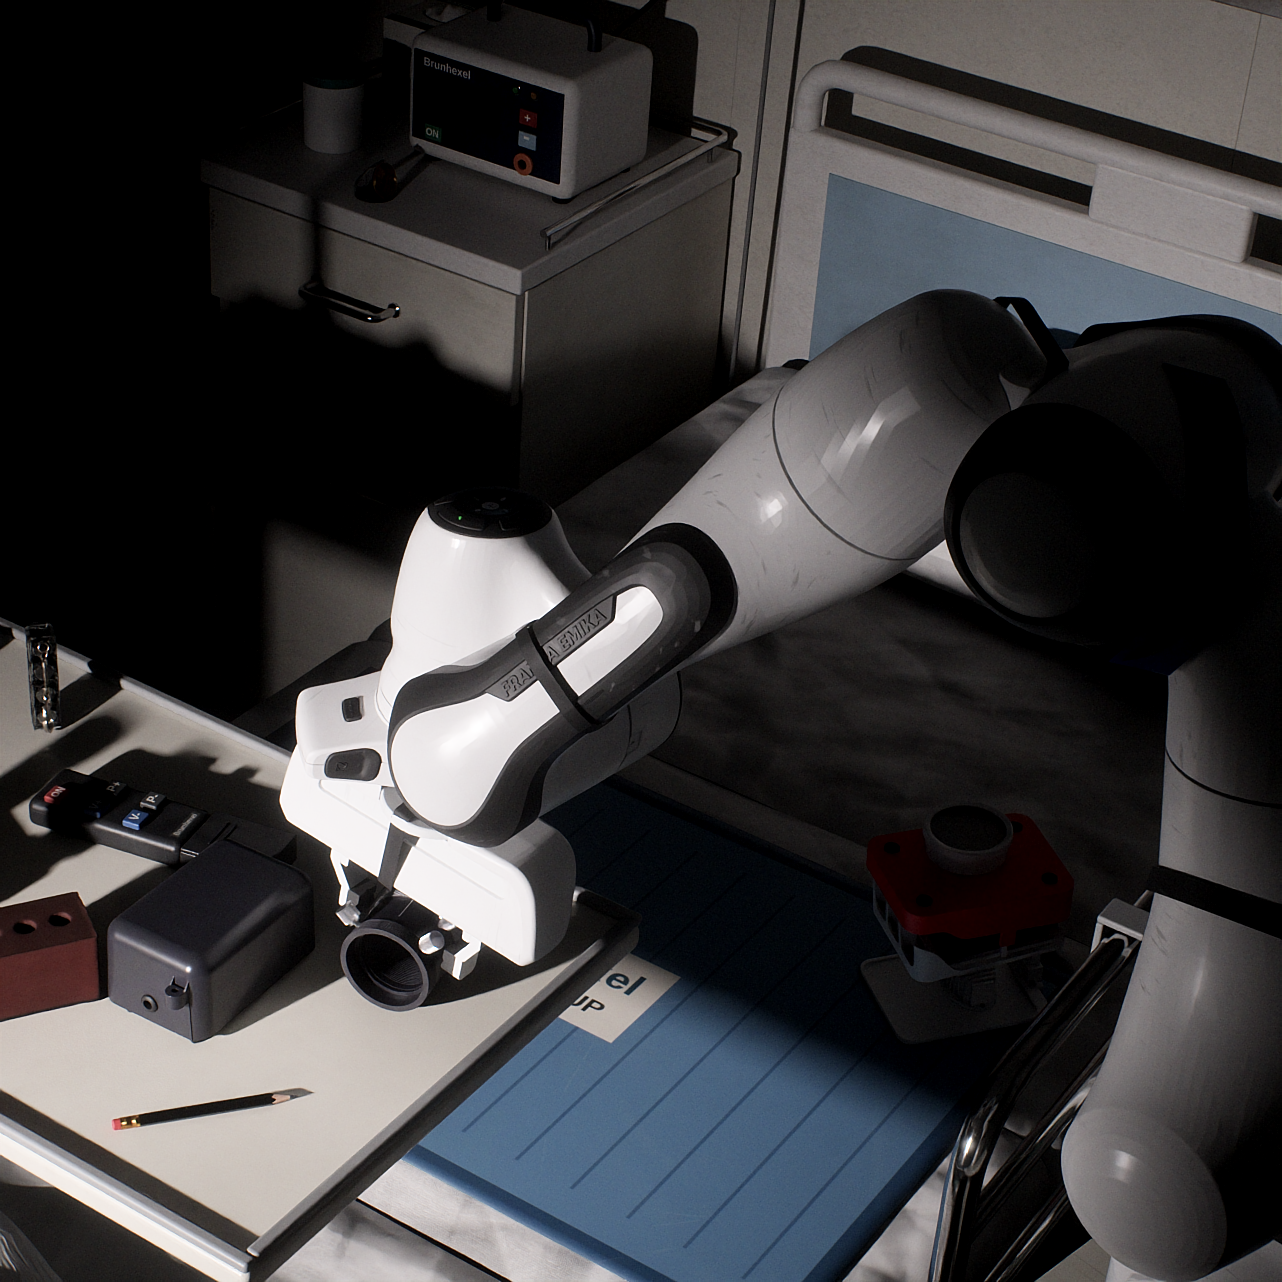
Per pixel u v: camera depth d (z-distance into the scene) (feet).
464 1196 6.417
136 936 5.415
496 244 9.675
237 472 10.777
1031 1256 6.380
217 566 11.085
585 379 10.195
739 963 7.200
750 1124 6.678
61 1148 5.152
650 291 10.383
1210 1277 4.507
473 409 10.897
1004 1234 6.578
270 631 11.075
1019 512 3.820
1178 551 3.832
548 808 4.796
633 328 10.371
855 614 8.754
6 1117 5.211
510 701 4.581
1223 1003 4.118
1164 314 9.458
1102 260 9.502
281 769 6.278
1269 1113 4.112
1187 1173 4.080
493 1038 5.503
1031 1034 5.838
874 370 4.151
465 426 10.934
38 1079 5.345
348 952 5.555
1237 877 4.058
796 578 4.349
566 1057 6.837
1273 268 9.211
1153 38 9.429
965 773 8.042
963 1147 5.707
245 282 10.300
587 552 8.959
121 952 5.437
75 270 12.898
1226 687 3.956
